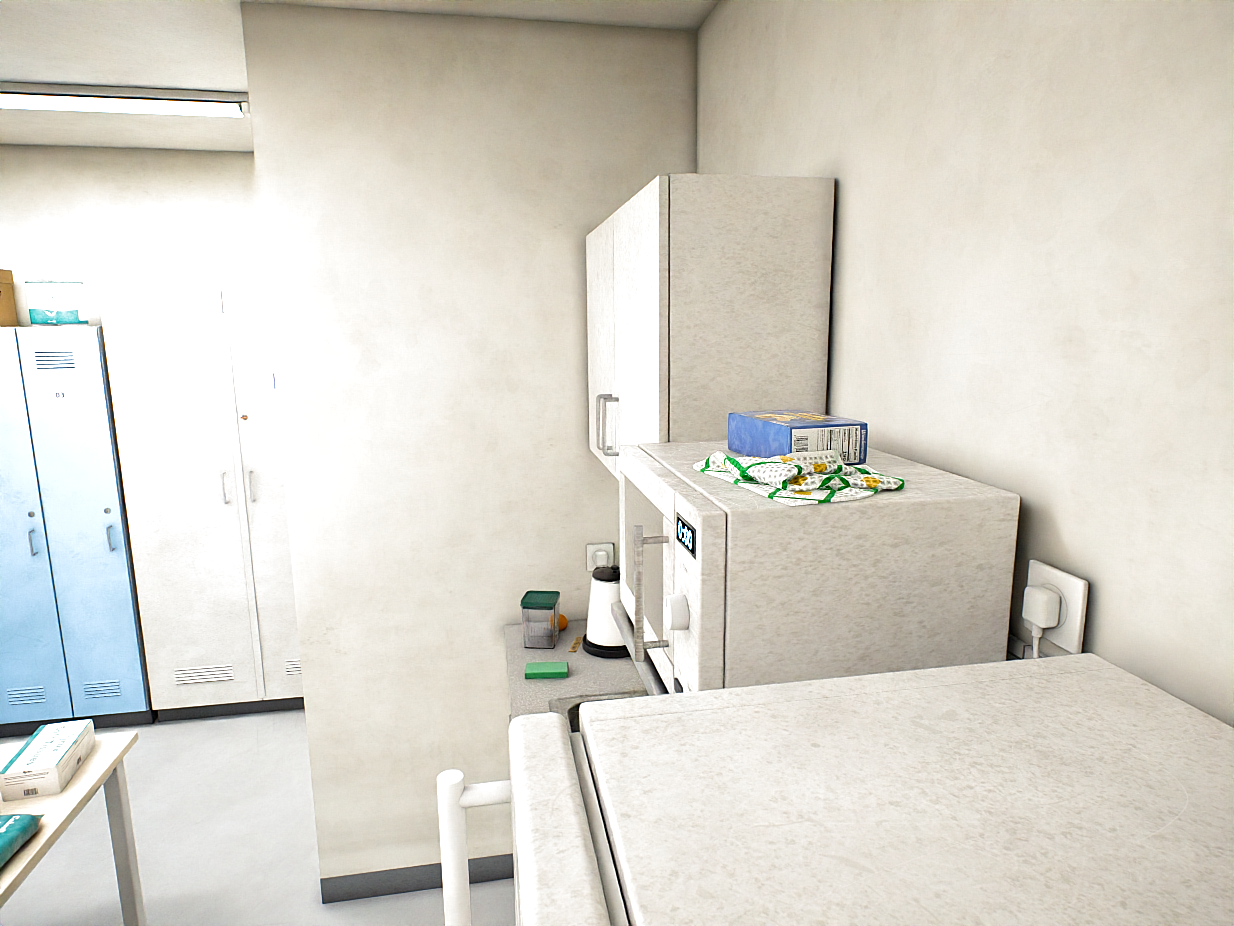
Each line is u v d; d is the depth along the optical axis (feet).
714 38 6.618
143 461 10.791
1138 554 2.525
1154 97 2.395
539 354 7.348
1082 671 2.456
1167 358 2.388
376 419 7.175
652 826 1.713
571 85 6.972
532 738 2.107
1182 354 2.337
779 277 4.501
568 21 6.851
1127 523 2.563
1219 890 1.507
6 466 10.481
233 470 11.034
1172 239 2.354
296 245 6.784
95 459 10.672
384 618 7.524
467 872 2.149
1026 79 2.940
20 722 11.231
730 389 4.567
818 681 2.400
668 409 4.551
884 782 1.870
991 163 3.159
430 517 7.431
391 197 6.858
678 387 4.506
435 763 7.891
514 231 7.105
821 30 4.619
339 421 7.117
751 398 4.601
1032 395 2.980
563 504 7.655
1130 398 2.531
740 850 1.632
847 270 4.423
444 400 7.259
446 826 2.090
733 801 1.800
